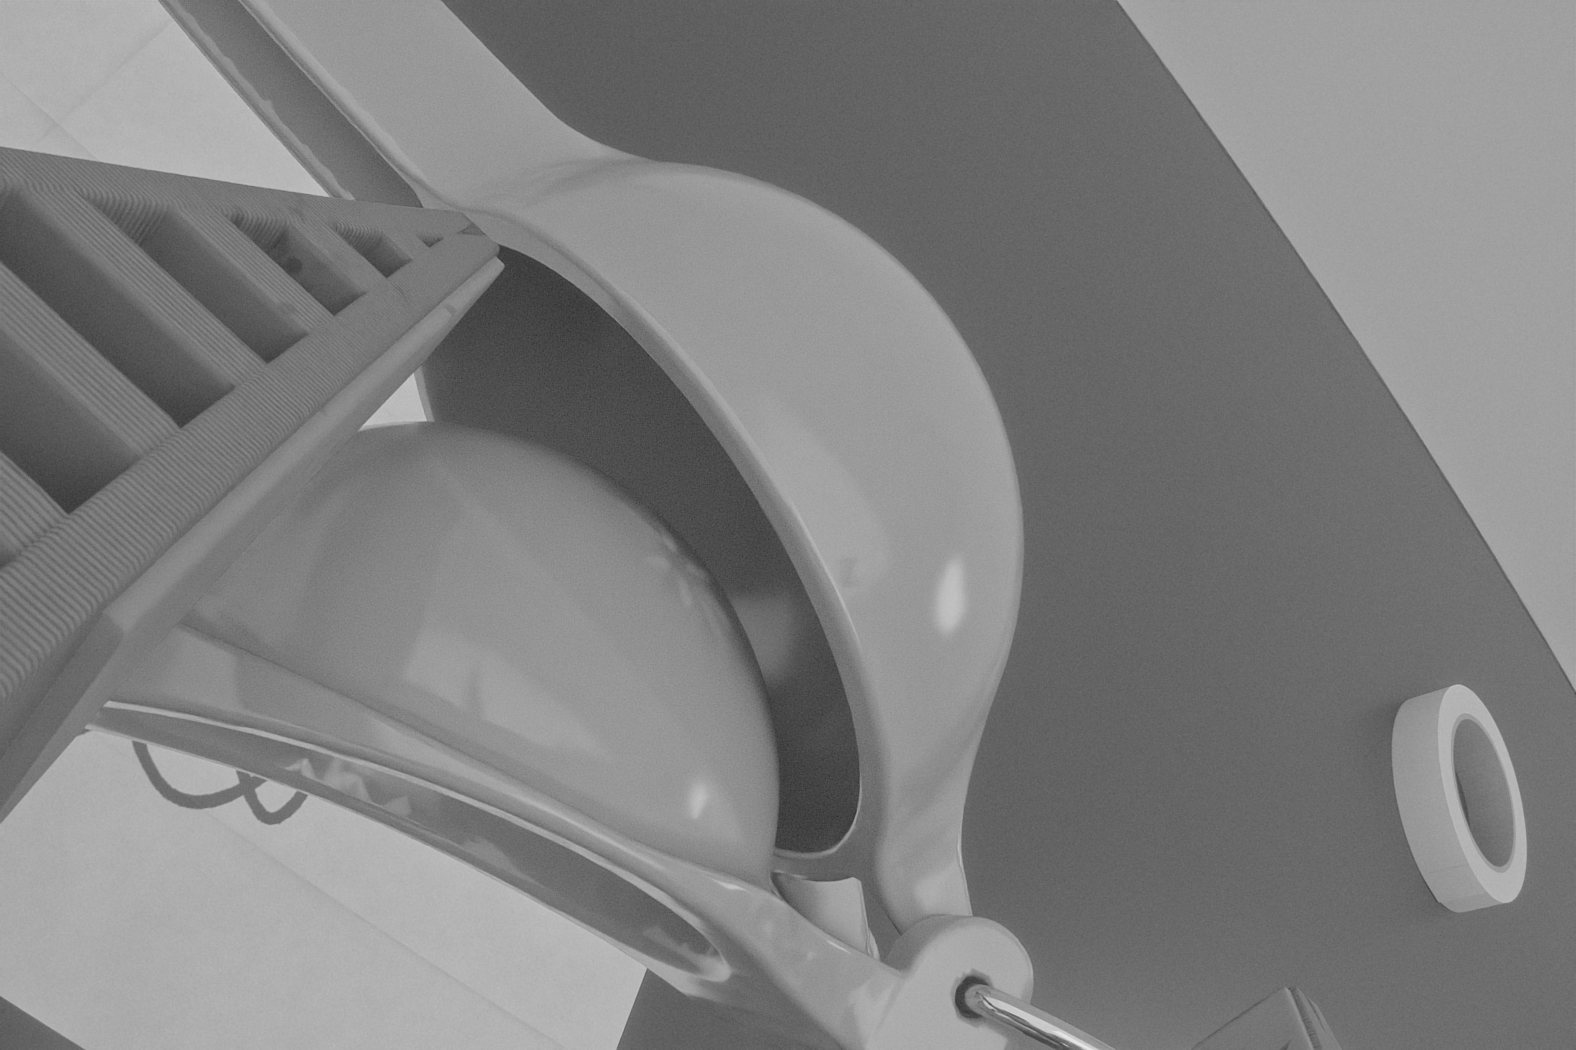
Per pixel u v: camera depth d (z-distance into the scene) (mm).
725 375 92
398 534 90
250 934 264
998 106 588
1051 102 625
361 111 109
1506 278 743
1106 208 627
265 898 269
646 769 90
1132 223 641
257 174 321
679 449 149
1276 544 637
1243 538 615
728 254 98
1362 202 747
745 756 100
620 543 98
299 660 83
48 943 236
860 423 96
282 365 61
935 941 109
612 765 89
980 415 107
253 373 59
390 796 134
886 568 96
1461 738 699
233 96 323
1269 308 725
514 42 397
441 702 84
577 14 420
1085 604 507
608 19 430
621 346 142
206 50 119
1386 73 694
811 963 101
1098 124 652
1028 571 489
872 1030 105
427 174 109
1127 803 486
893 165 514
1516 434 805
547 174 110
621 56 428
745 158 454
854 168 496
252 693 78
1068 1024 108
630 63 430
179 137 309
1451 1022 620
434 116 112
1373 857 610
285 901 271
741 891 90
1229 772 542
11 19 285
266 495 56
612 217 99
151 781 260
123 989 243
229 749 124
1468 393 800
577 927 318
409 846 295
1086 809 468
